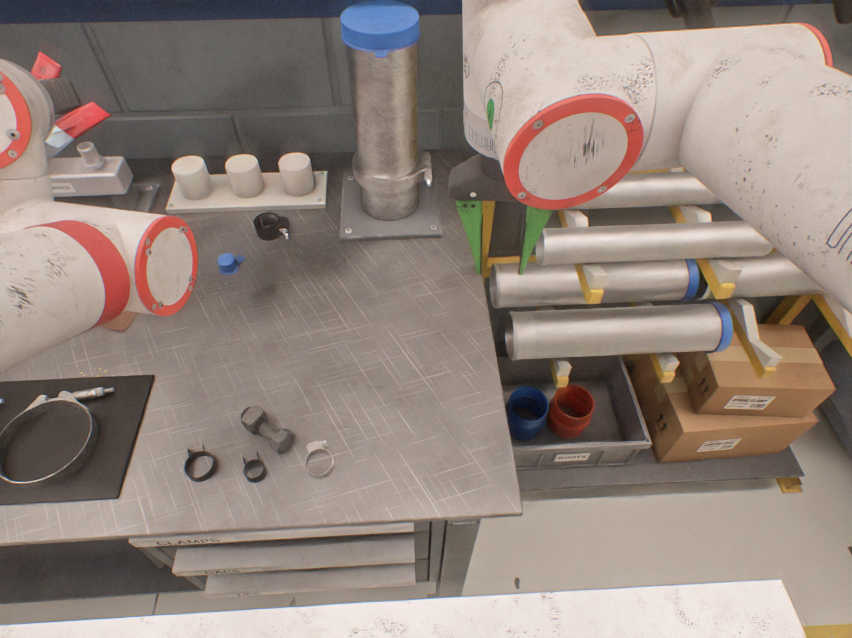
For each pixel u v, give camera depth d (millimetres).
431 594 1429
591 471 1528
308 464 689
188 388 759
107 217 402
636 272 1195
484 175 492
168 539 673
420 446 704
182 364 784
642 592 621
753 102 263
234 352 797
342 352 797
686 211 1034
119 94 1016
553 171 314
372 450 701
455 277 890
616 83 291
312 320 834
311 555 802
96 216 399
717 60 297
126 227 397
